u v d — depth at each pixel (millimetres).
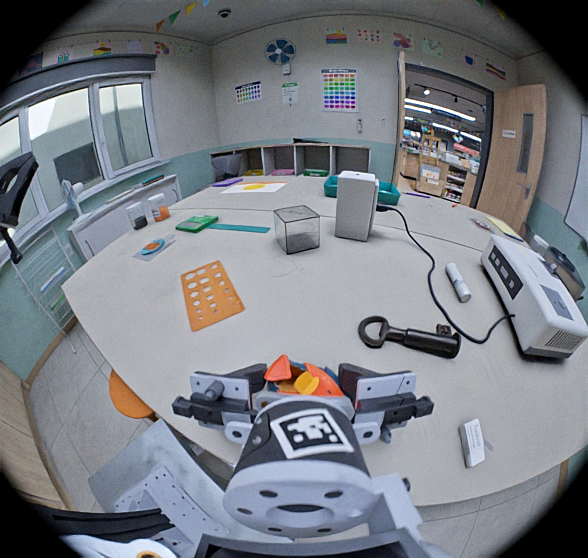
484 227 540
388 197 640
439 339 204
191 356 237
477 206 1682
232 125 2257
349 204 400
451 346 195
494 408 129
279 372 163
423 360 211
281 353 241
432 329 246
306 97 1738
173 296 329
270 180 1020
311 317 284
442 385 179
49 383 620
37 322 714
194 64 1332
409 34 657
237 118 2163
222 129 2335
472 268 352
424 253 402
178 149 1879
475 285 308
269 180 1021
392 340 242
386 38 828
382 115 1599
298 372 211
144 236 572
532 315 152
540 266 197
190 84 1500
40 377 614
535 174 586
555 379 95
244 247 446
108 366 885
